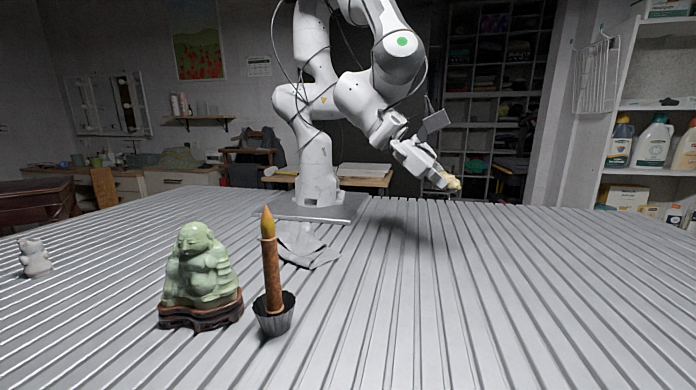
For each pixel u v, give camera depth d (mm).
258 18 2050
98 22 2358
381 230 727
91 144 2733
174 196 1063
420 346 355
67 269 540
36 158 2506
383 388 310
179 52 2255
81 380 308
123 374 320
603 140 1393
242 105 2262
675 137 1526
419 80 1853
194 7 2128
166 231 725
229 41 2145
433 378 309
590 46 1389
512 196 2490
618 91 1311
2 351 347
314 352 345
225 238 685
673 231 716
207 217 829
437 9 3739
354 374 315
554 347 351
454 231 750
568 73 1709
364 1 543
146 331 381
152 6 2211
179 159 2220
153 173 2123
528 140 3603
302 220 793
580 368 321
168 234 715
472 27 3689
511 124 3561
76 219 821
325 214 811
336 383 304
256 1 2021
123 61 2404
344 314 412
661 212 1635
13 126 2350
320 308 425
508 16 3277
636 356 344
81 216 841
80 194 2519
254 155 2240
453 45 3794
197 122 2399
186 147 2365
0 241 671
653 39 1439
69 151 2745
